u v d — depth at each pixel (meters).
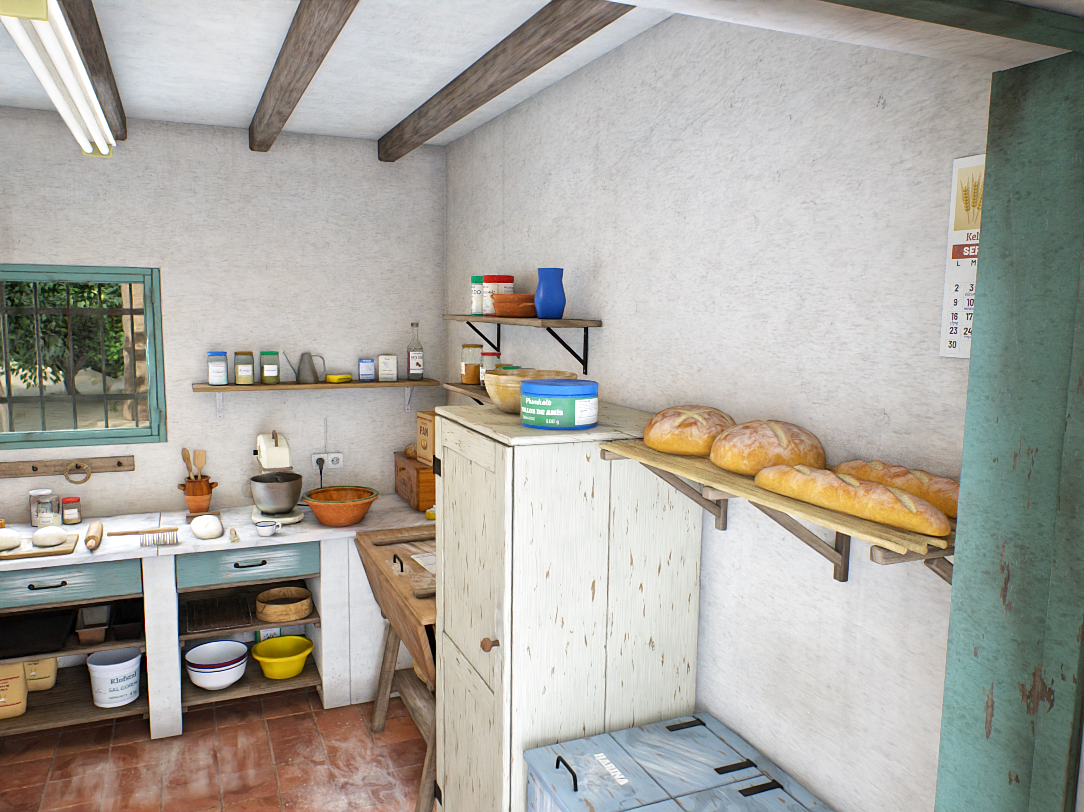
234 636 4.140
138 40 2.581
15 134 3.528
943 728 0.937
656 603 2.193
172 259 3.824
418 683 3.499
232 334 3.964
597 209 2.754
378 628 3.791
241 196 3.906
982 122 1.433
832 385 1.787
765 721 2.042
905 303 1.599
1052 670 0.803
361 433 4.269
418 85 3.071
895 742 1.665
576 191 2.892
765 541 2.014
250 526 3.695
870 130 1.664
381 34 2.491
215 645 3.790
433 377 4.382
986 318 0.867
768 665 2.023
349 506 3.659
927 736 1.592
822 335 1.810
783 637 1.967
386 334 4.257
